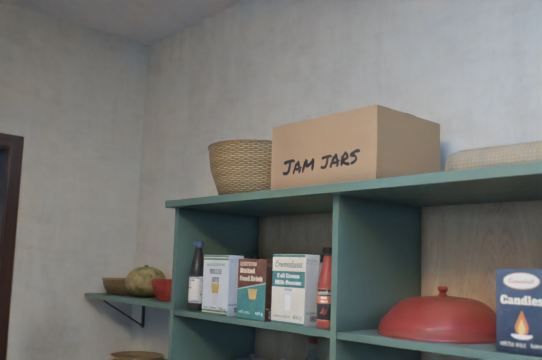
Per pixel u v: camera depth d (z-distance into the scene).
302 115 2.272
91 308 2.881
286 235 2.248
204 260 1.997
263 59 2.481
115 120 3.044
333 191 1.547
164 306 2.309
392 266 1.710
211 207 2.068
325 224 2.109
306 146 1.714
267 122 2.417
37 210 2.744
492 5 1.735
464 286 1.691
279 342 2.211
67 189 2.848
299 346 2.134
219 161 1.995
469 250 1.692
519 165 1.188
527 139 1.614
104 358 2.904
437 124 1.708
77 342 2.820
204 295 1.976
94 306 2.892
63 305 2.790
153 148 3.048
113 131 3.032
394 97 1.962
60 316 2.776
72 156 2.877
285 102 2.351
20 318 2.654
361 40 2.095
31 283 2.700
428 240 1.795
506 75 1.679
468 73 1.770
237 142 1.953
